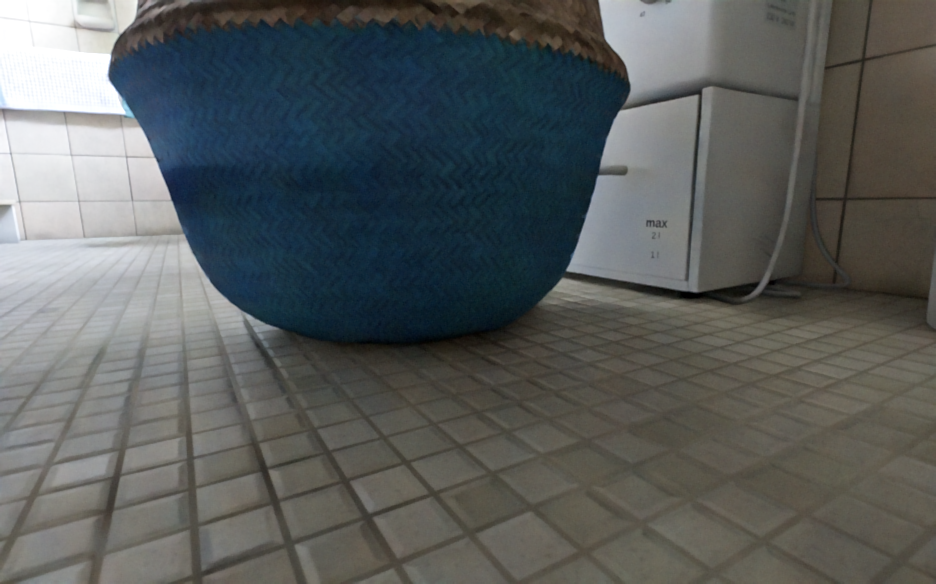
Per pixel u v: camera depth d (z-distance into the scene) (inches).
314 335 13.54
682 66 19.36
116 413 10.14
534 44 10.19
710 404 10.22
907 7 19.96
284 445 8.71
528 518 6.62
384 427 9.36
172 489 7.40
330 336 13.60
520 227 12.14
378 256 11.23
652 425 9.30
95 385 11.74
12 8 78.49
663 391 10.94
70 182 64.61
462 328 13.59
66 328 17.26
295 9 8.96
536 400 10.53
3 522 6.68
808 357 13.14
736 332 15.68
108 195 66.89
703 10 18.38
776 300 20.48
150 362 13.41
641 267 22.12
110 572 5.74
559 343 14.71
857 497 7.00
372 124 10.00
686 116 19.43
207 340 15.51
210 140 10.78
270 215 11.04
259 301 12.72
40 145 62.53
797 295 20.72
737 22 18.51
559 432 9.07
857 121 21.81
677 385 11.28
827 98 22.69
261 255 11.68
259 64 9.53
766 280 19.12
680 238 20.24
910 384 11.17
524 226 12.23
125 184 67.66
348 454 8.37
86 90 63.43
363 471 7.83
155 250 46.78
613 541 6.16
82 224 65.97
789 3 19.99
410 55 9.44
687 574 5.60
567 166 12.65
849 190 22.34
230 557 5.96
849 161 22.26
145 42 10.10
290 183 10.62
